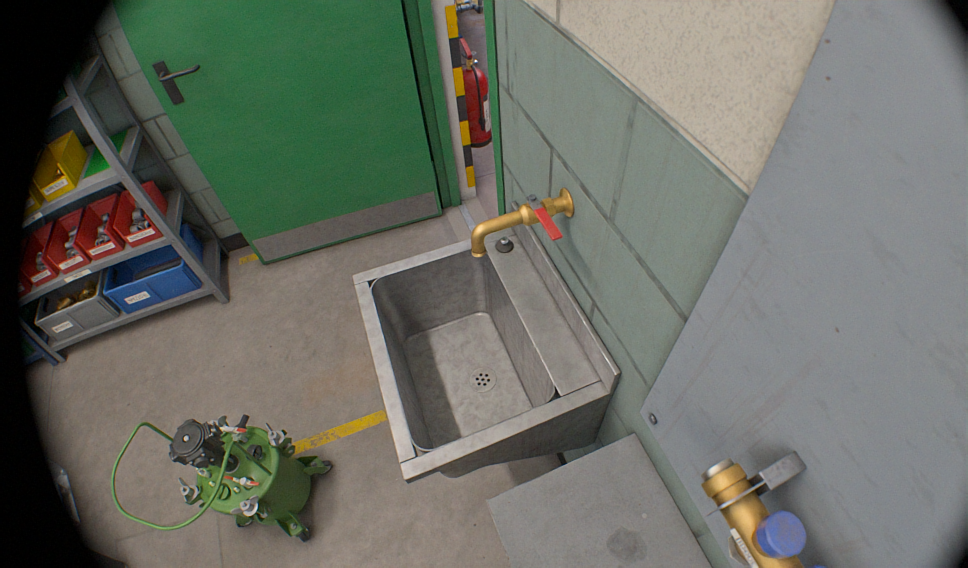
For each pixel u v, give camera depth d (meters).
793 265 0.334
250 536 1.427
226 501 1.167
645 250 0.576
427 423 1.072
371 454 1.617
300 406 1.727
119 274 1.864
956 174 0.202
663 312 0.585
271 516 1.306
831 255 0.298
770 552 0.337
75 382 1.757
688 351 0.520
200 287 1.934
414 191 2.192
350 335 1.929
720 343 0.456
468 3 3.750
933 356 0.244
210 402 1.728
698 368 0.511
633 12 0.436
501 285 1.028
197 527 1.432
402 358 1.111
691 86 0.399
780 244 0.340
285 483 1.300
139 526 1.413
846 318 0.301
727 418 0.486
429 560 1.404
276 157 1.783
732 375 0.453
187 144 1.585
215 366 1.830
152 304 1.875
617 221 0.622
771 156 0.319
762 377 0.409
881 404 0.291
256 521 1.328
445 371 1.157
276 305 2.027
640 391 0.738
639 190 0.543
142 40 1.252
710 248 0.453
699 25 0.362
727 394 0.472
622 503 0.744
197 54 1.373
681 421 0.592
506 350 1.192
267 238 2.059
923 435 0.263
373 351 0.903
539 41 0.660
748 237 0.371
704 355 0.491
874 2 0.208
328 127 1.779
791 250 0.331
